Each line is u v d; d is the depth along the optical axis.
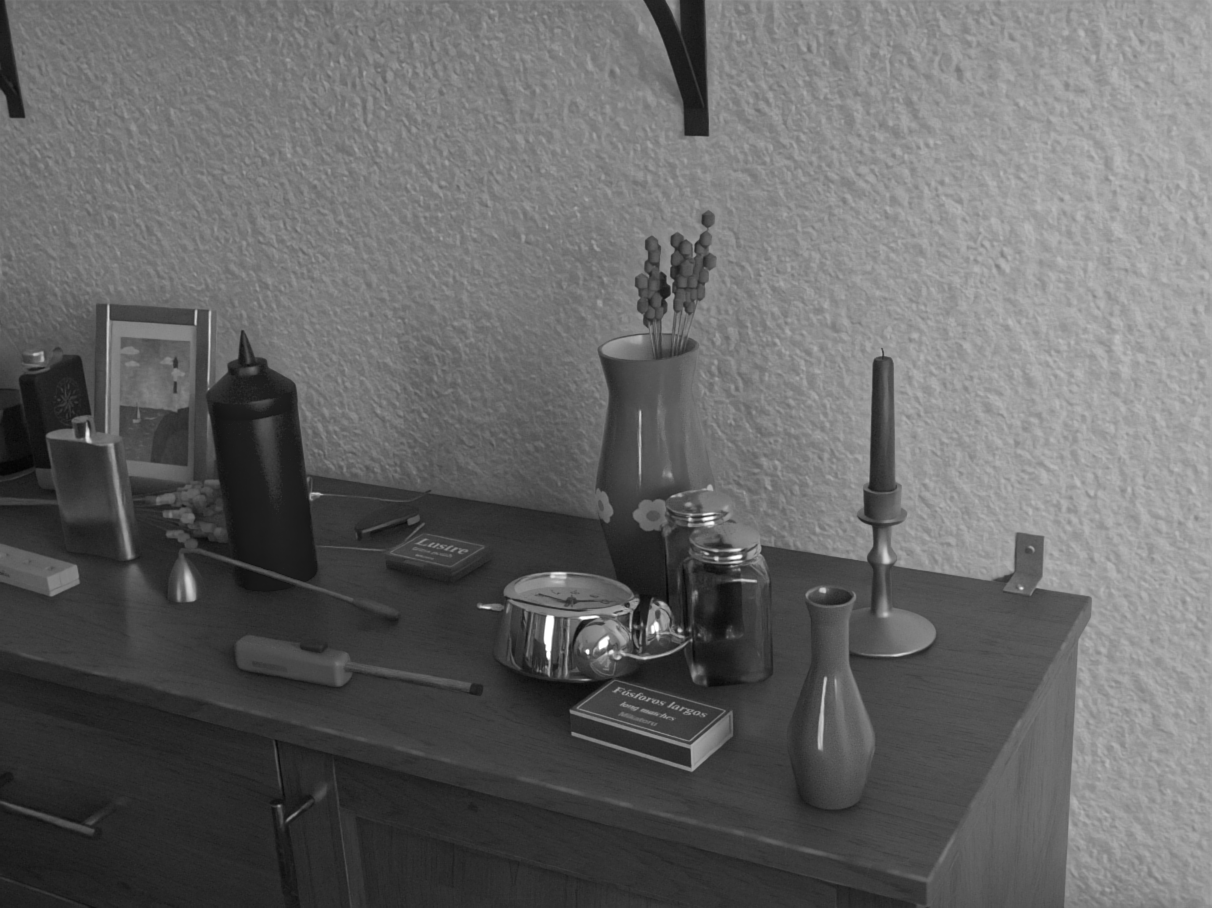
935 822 1.041
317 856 1.272
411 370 1.655
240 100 1.646
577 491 1.603
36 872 1.471
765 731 1.164
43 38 1.751
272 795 1.274
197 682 1.285
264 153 1.654
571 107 1.463
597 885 1.146
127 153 1.747
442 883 1.215
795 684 1.229
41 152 1.810
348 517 1.613
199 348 1.655
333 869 1.268
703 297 1.334
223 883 1.342
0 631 1.397
